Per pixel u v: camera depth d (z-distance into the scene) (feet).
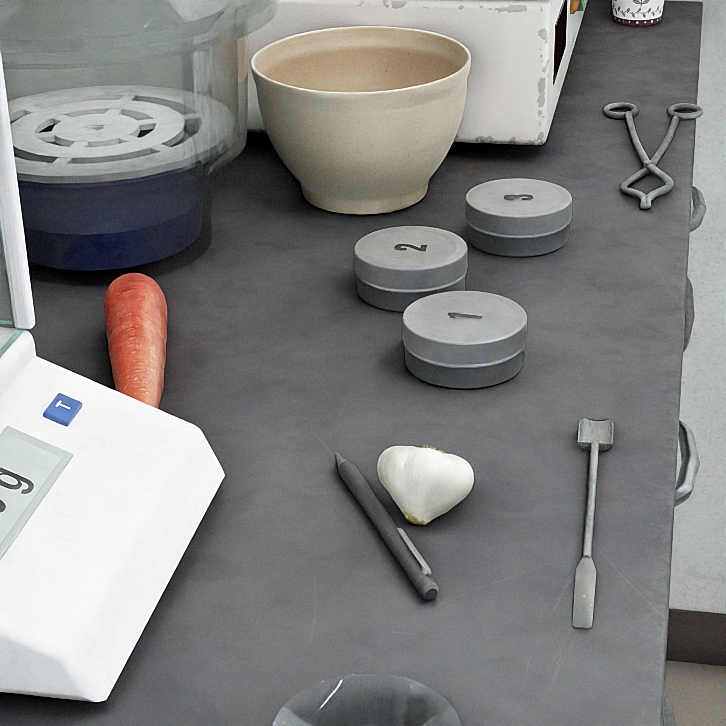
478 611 2.531
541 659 2.420
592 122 4.575
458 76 3.848
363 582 2.607
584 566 2.619
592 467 2.869
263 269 3.721
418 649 2.449
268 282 3.656
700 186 6.061
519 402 3.129
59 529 2.480
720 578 6.803
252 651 2.454
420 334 3.166
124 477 2.642
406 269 3.446
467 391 3.174
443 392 3.172
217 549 2.702
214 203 4.094
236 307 3.542
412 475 2.687
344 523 2.763
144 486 2.642
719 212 6.092
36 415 2.695
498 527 2.741
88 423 2.728
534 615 2.518
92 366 3.307
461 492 2.712
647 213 3.966
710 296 6.249
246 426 3.071
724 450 6.533
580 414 3.081
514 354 3.190
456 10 4.135
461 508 2.796
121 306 3.266
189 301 3.576
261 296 3.590
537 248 3.738
